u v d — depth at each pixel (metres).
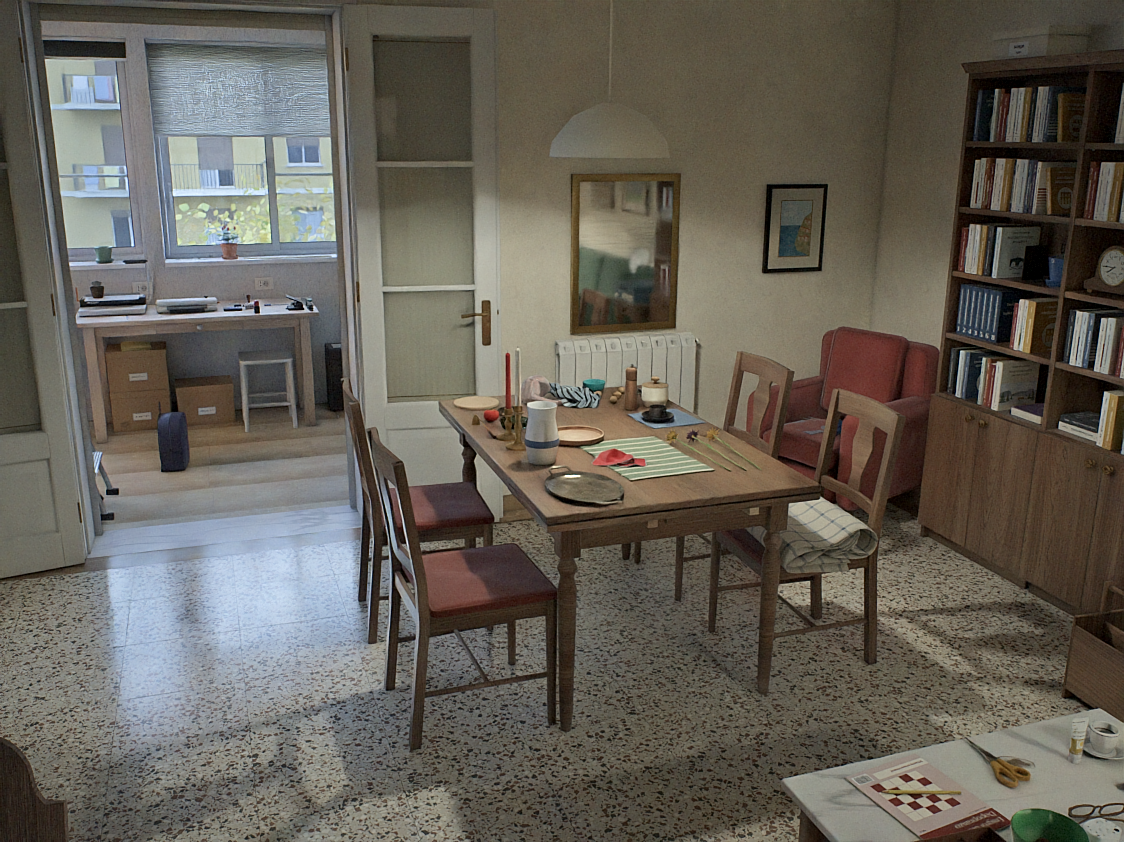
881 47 5.156
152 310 6.354
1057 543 4.007
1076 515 3.905
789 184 5.154
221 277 6.717
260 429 6.495
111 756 3.079
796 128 5.115
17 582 4.262
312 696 3.420
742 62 4.931
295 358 7.012
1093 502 3.824
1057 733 2.426
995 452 4.287
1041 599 4.181
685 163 4.967
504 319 4.867
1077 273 3.901
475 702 3.392
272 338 6.926
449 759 3.081
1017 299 4.306
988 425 4.313
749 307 5.289
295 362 7.019
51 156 4.299
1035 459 4.079
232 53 6.486
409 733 3.139
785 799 2.906
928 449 4.692
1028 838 2.034
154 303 6.622
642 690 3.474
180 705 3.358
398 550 3.121
